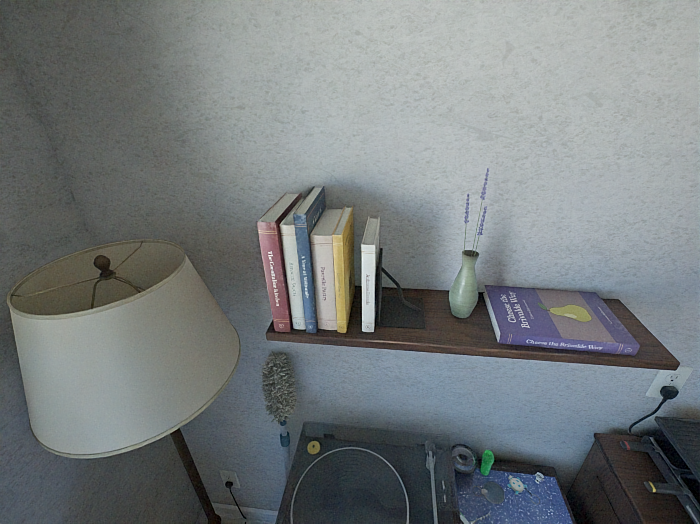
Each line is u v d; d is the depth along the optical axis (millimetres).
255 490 1398
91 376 498
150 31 632
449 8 561
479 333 680
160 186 783
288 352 990
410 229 758
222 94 670
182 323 570
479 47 581
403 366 960
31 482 755
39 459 770
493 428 1038
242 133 702
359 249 798
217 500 1480
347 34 596
